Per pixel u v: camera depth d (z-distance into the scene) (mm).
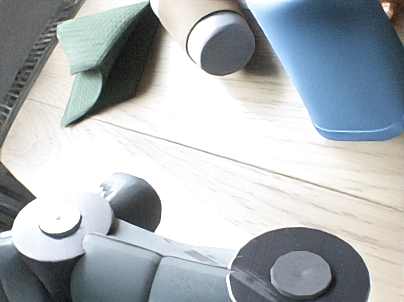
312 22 137
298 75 171
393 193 173
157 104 326
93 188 331
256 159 237
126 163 317
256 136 245
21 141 492
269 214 215
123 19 358
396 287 152
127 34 350
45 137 443
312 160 212
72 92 425
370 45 146
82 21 392
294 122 231
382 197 176
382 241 167
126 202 78
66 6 653
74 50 378
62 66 511
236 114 264
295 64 164
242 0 319
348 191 190
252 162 238
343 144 204
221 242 226
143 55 369
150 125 319
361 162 192
